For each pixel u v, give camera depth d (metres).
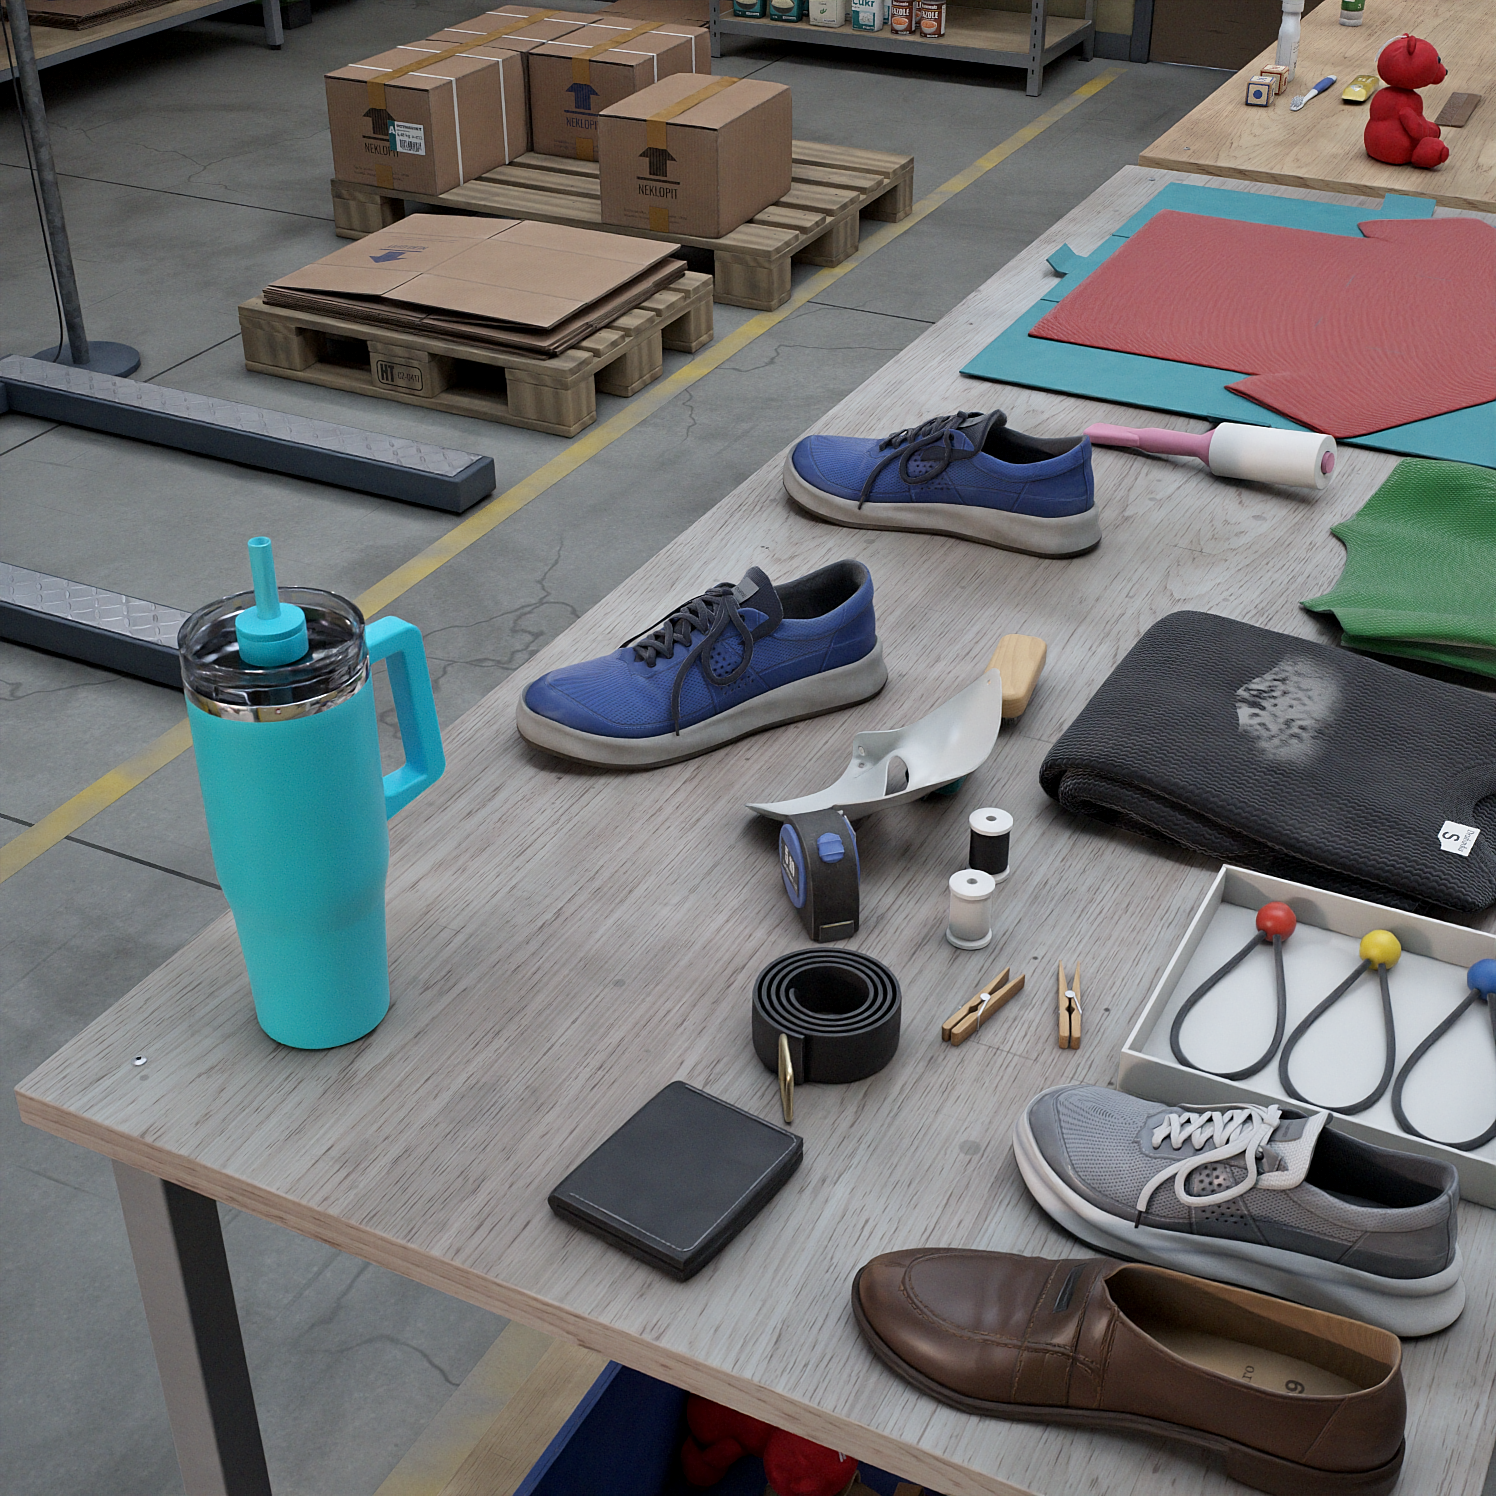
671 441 4.081
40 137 4.147
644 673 1.477
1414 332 2.156
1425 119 2.684
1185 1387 0.945
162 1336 1.310
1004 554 1.756
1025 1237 1.088
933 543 1.774
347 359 4.455
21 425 4.163
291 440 3.901
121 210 5.331
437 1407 2.075
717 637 1.473
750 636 1.477
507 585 3.569
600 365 4.128
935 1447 0.975
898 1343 1.004
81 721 3.195
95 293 4.810
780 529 1.799
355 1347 2.141
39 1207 2.313
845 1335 1.032
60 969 2.675
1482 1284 1.059
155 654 3.242
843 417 2.005
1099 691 1.479
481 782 1.461
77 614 3.323
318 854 1.135
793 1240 1.087
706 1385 1.027
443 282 4.241
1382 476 1.885
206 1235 1.278
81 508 3.836
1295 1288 1.043
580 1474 1.534
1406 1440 0.977
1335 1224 1.019
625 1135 1.129
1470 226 2.445
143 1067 1.206
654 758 1.470
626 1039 1.225
